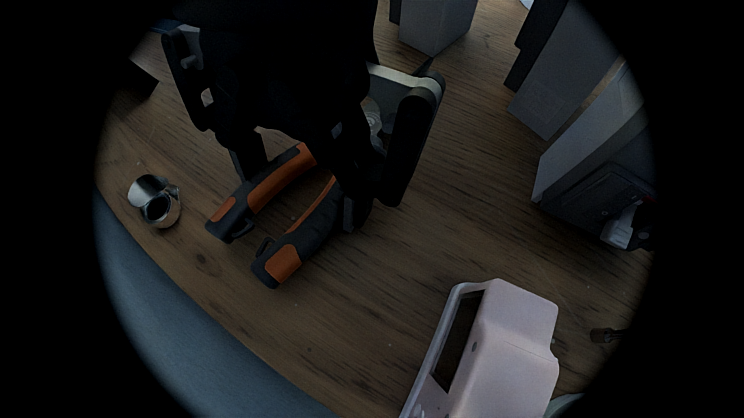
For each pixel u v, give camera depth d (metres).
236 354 0.183
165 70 0.246
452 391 0.088
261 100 0.108
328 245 0.168
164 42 0.100
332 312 0.150
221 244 0.167
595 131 0.127
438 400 0.096
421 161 0.196
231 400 0.125
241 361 0.177
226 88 0.099
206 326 0.192
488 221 0.176
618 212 0.127
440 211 0.178
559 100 0.175
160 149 0.200
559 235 0.171
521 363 0.082
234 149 0.148
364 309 0.151
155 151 0.200
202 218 0.174
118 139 0.207
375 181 0.123
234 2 0.055
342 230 0.172
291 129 0.114
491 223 0.175
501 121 0.214
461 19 0.240
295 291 0.155
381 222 0.175
